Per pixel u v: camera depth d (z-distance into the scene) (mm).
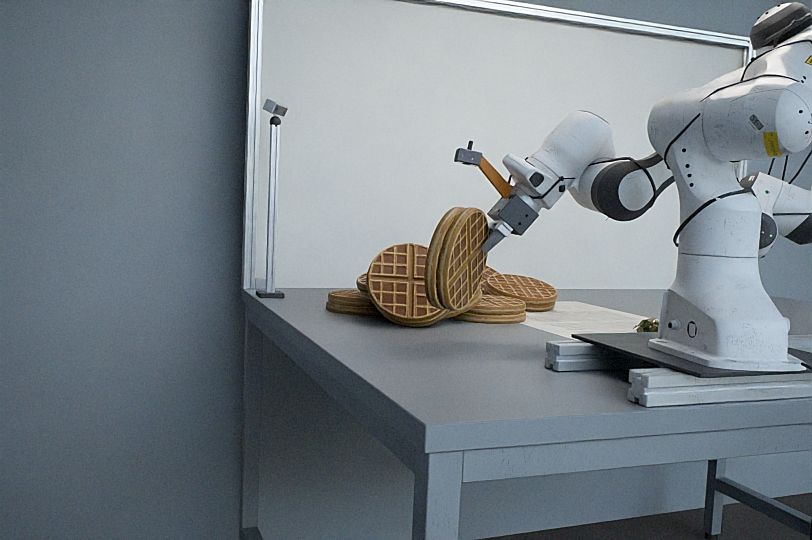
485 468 898
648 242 2516
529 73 2309
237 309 2210
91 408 2084
